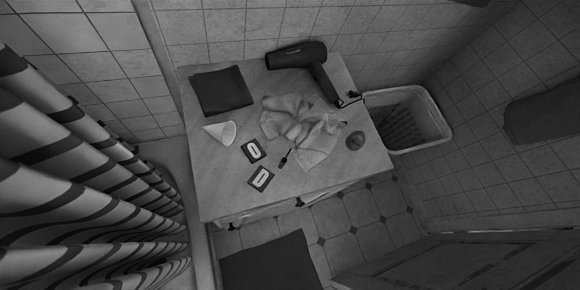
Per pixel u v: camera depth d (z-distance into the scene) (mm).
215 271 1172
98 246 322
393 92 1253
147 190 611
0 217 287
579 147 848
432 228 1500
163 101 827
